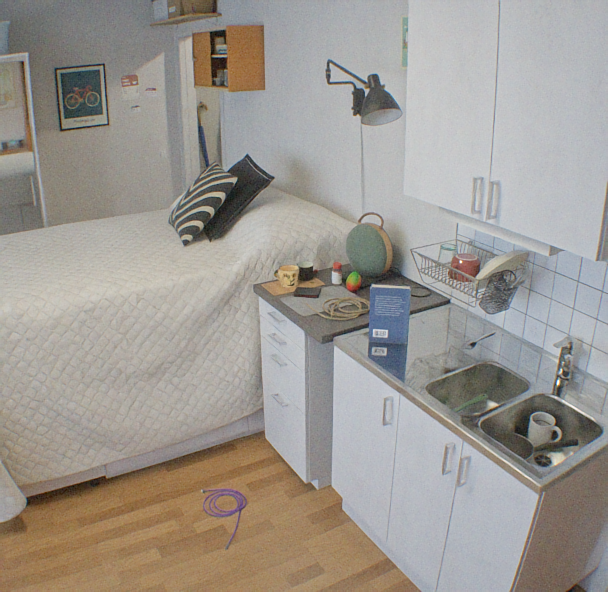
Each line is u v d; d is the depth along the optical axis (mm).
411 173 2006
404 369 1991
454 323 2309
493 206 1708
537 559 1587
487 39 1576
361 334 2236
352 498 2342
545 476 1451
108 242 2941
